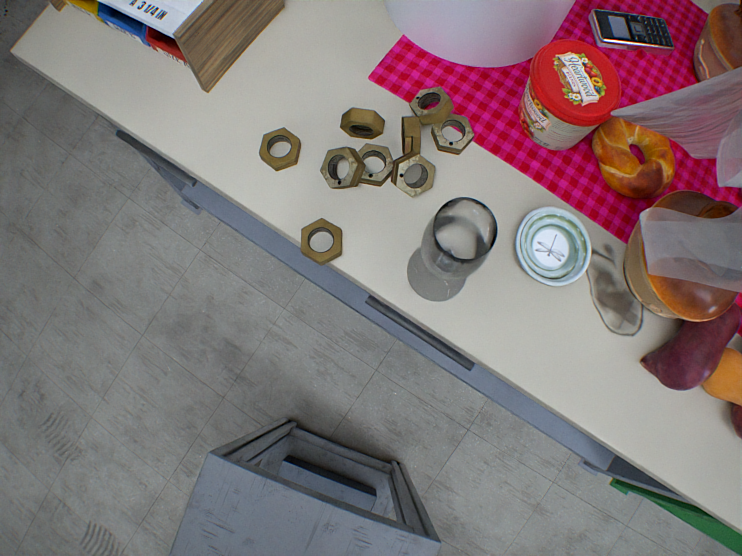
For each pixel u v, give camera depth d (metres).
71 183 1.618
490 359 0.624
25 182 1.622
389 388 1.499
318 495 0.748
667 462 0.596
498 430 1.474
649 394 0.613
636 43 0.683
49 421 1.477
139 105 0.687
